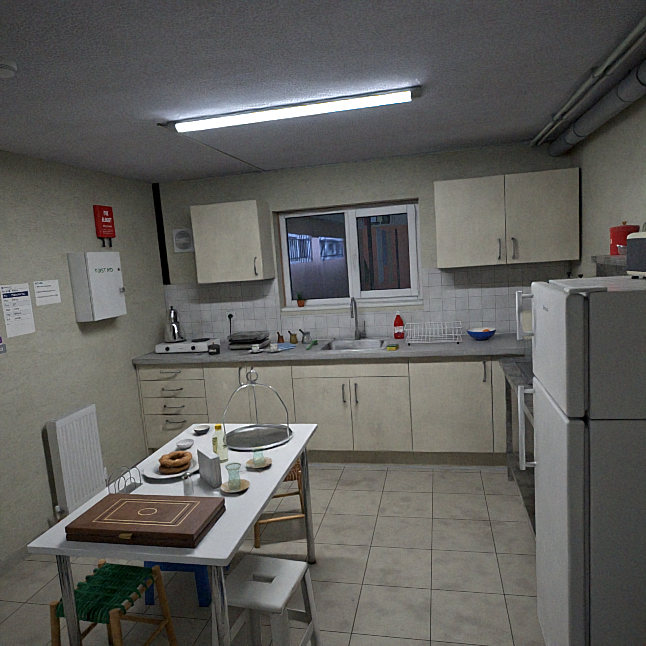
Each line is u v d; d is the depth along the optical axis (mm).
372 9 1552
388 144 3543
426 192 3984
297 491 3217
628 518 1498
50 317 3235
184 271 4515
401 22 1655
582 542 1537
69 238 3432
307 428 2609
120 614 1852
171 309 4262
